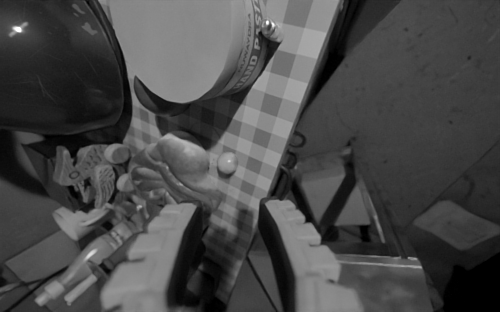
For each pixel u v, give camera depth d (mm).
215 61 101
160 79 123
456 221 886
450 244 947
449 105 736
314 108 954
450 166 816
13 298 417
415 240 1014
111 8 116
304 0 129
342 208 850
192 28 99
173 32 105
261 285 979
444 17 648
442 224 918
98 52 185
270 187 218
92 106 198
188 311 565
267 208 96
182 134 220
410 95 773
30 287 436
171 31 105
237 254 296
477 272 948
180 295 58
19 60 146
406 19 688
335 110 916
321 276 55
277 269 70
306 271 56
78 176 250
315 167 929
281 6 136
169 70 117
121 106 228
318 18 130
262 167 204
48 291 295
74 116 192
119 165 301
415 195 924
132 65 128
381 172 946
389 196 979
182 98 122
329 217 900
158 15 104
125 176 305
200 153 210
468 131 744
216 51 99
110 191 284
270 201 101
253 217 244
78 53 171
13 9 141
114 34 201
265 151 194
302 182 883
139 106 247
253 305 892
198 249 243
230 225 272
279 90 162
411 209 959
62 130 203
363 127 896
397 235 359
